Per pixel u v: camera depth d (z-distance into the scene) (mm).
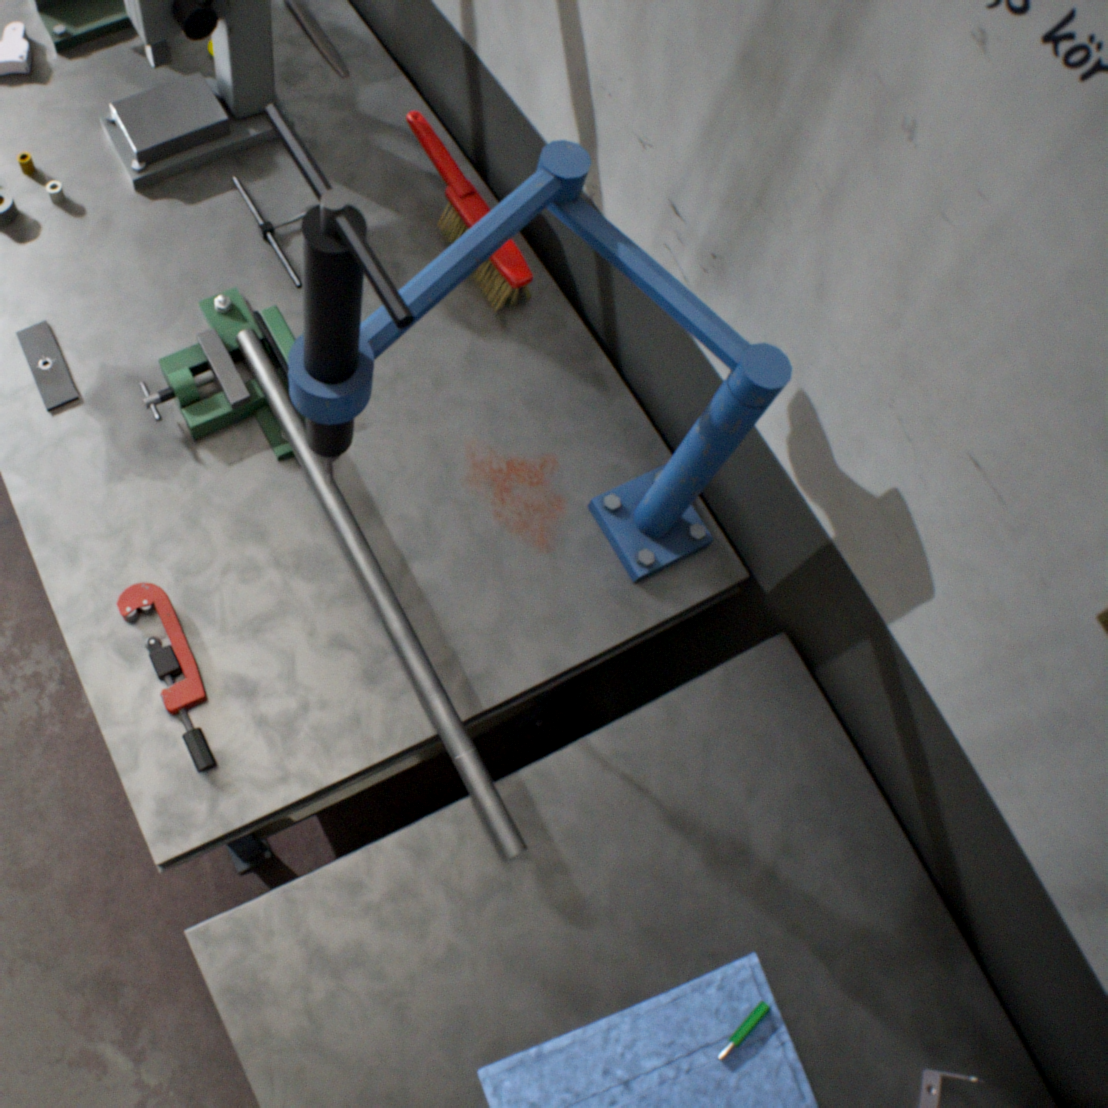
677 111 866
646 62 875
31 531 1097
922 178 643
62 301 1209
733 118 801
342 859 960
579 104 1008
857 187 705
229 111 1292
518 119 1139
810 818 956
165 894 1767
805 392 868
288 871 1777
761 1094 858
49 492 1114
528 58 1058
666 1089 865
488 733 1859
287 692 1023
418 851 961
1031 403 632
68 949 1734
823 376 835
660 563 1041
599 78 955
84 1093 1642
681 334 1019
